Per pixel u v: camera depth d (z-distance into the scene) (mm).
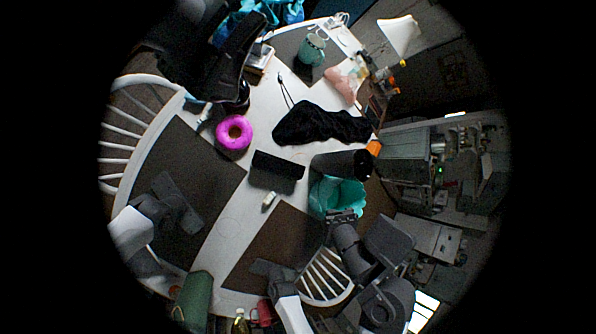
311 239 412
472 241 883
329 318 1569
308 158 404
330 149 449
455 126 782
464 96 889
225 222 278
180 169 221
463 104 1644
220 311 216
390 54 765
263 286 314
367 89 588
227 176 284
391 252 108
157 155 185
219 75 72
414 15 338
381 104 663
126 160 147
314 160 378
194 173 240
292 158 377
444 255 1040
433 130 1043
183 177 225
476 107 1333
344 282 1665
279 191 357
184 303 96
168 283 146
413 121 1460
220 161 275
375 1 420
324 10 675
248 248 303
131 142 420
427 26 343
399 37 339
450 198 1536
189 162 234
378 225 136
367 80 596
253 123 318
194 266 213
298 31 372
